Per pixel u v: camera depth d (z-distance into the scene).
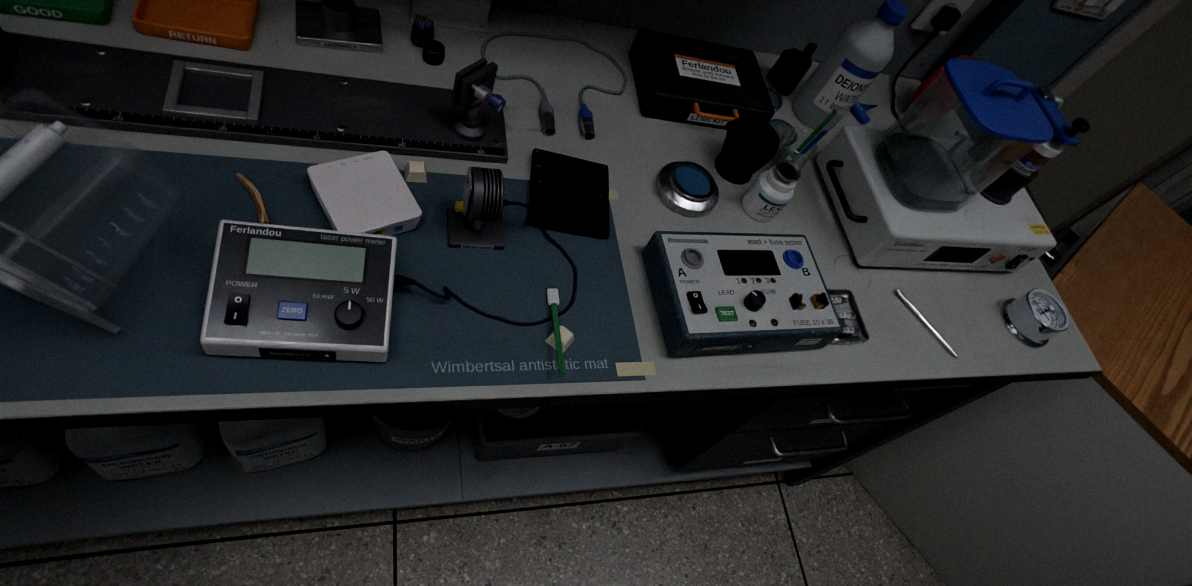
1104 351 1.304
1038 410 1.395
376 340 0.669
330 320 0.659
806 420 1.275
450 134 0.874
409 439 1.289
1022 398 1.410
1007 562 1.624
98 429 1.043
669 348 0.809
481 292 0.781
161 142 0.746
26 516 1.133
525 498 1.562
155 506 1.197
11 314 0.607
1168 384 1.316
